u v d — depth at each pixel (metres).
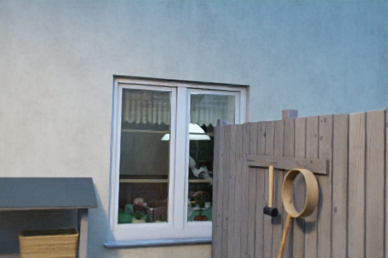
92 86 3.334
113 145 3.439
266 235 2.675
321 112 3.997
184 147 3.630
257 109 3.785
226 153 3.344
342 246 1.982
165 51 3.533
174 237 3.574
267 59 3.835
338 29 4.091
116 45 3.406
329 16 4.064
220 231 3.395
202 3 3.654
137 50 3.458
